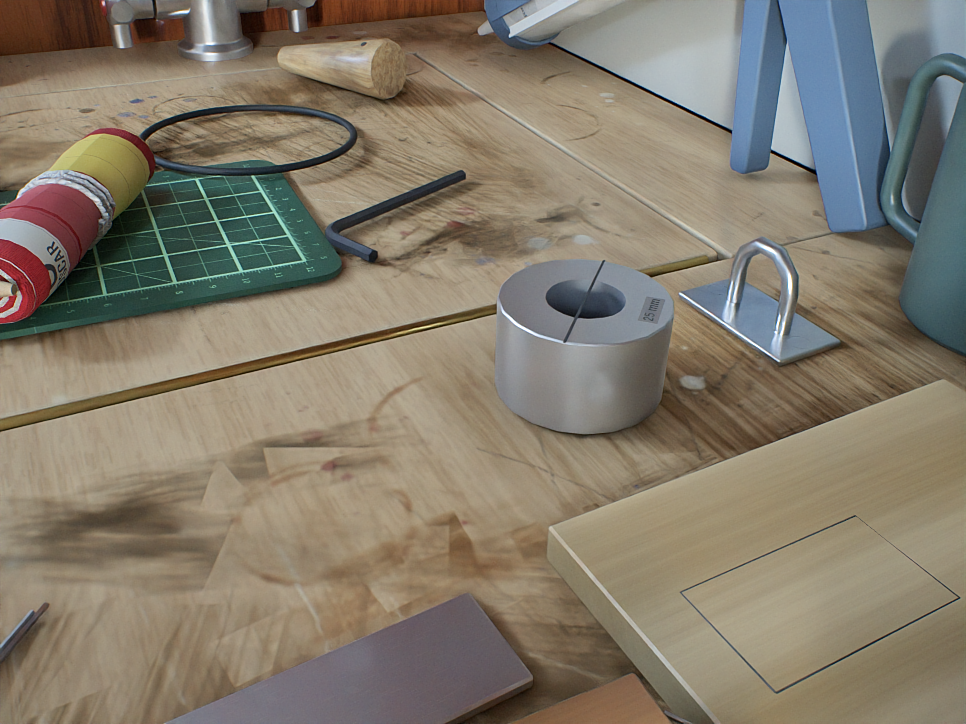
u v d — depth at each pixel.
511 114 0.554
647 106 0.569
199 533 0.255
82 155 0.390
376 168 0.477
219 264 0.377
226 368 0.320
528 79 0.610
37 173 0.461
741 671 0.206
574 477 0.278
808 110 0.416
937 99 0.411
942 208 0.330
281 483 0.273
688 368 0.328
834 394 0.317
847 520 0.247
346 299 0.364
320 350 0.332
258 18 0.689
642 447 0.290
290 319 0.350
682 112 0.561
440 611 0.228
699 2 0.533
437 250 0.401
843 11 0.396
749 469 0.264
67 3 0.630
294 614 0.232
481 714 0.209
